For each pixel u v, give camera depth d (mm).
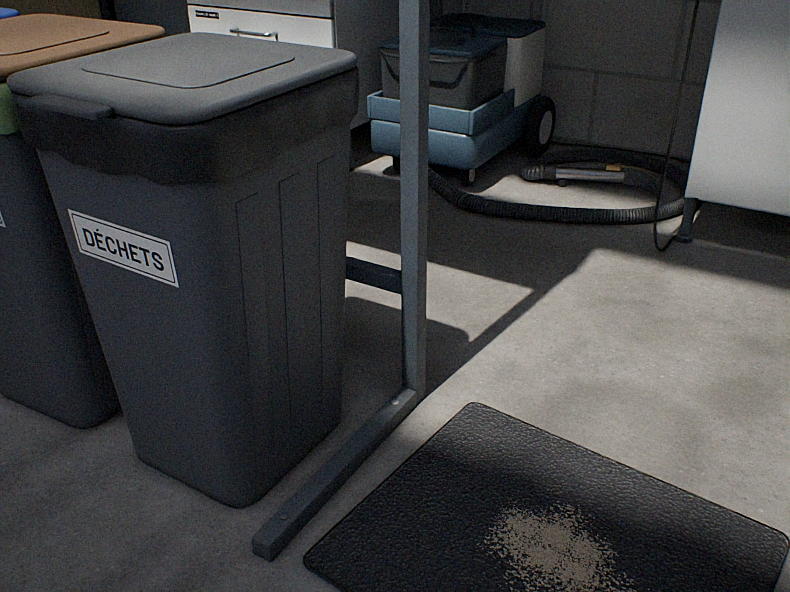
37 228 1025
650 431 1204
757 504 1065
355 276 1219
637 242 1799
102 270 953
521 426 1207
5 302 1133
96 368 1184
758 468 1128
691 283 1623
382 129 2085
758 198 1625
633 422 1223
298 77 864
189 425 1018
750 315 1506
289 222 940
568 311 1527
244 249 881
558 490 1083
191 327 905
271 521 1007
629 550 988
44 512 1066
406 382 1257
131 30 1108
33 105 807
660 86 2248
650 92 2271
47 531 1035
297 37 2067
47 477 1127
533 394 1290
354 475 1124
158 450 1101
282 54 946
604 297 1574
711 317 1501
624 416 1237
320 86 900
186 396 987
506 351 1404
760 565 965
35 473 1134
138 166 799
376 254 1758
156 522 1047
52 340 1123
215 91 804
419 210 1099
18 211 1006
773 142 1563
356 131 2565
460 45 1971
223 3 2149
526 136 2235
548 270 1681
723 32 1525
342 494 1090
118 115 790
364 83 2190
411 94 1019
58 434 1212
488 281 1639
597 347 1413
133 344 997
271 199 898
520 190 2091
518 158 2316
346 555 987
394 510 1054
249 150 823
